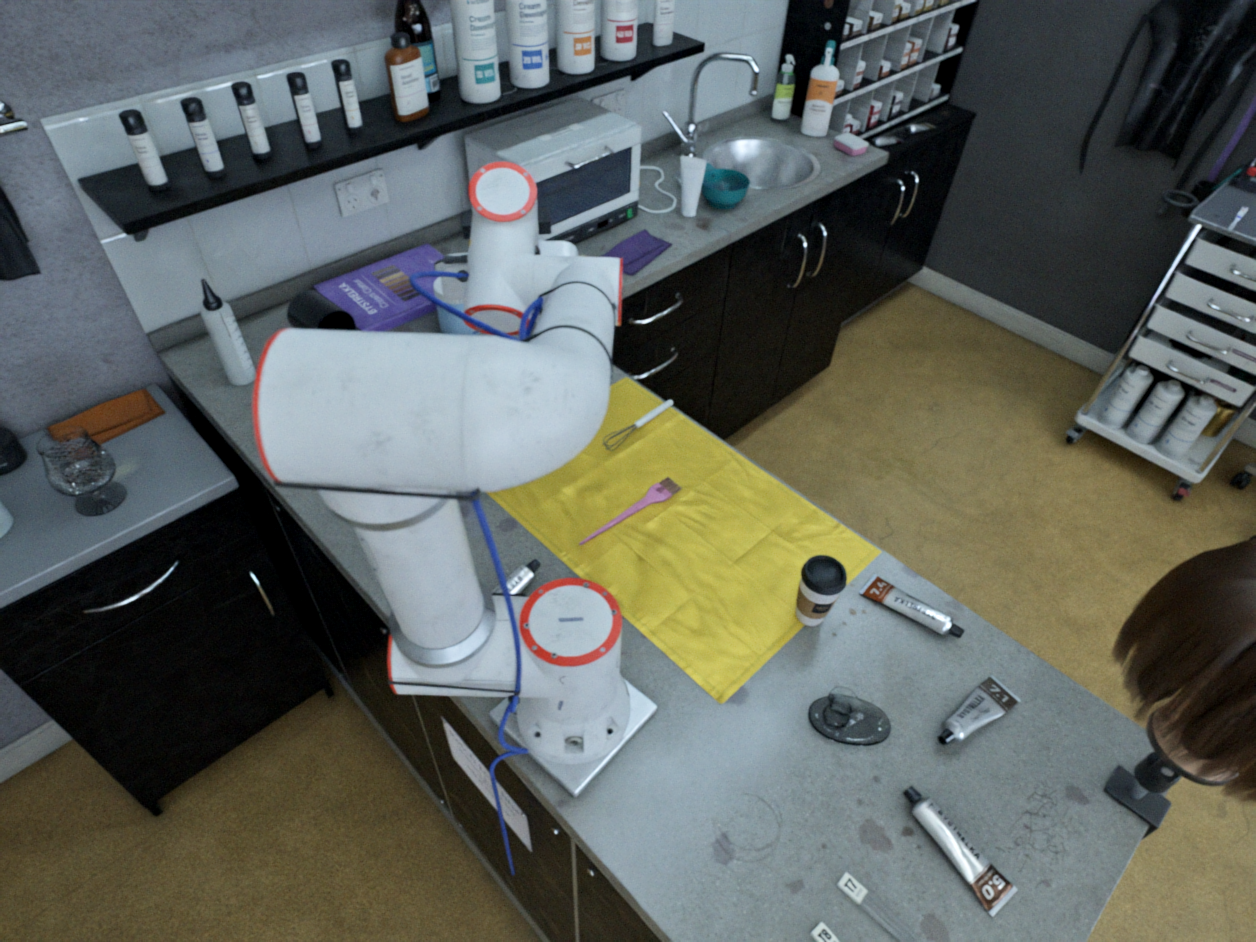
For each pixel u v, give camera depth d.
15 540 1.309
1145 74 2.503
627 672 1.101
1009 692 1.097
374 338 0.560
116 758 1.594
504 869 1.528
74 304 1.419
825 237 2.268
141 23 1.267
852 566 1.244
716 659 1.119
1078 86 2.684
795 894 0.909
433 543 0.680
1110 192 2.770
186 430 1.505
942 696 1.092
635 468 1.378
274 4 1.386
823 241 2.276
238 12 1.354
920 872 0.930
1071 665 2.168
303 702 2.011
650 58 1.811
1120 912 1.736
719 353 2.260
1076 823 0.977
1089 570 2.403
